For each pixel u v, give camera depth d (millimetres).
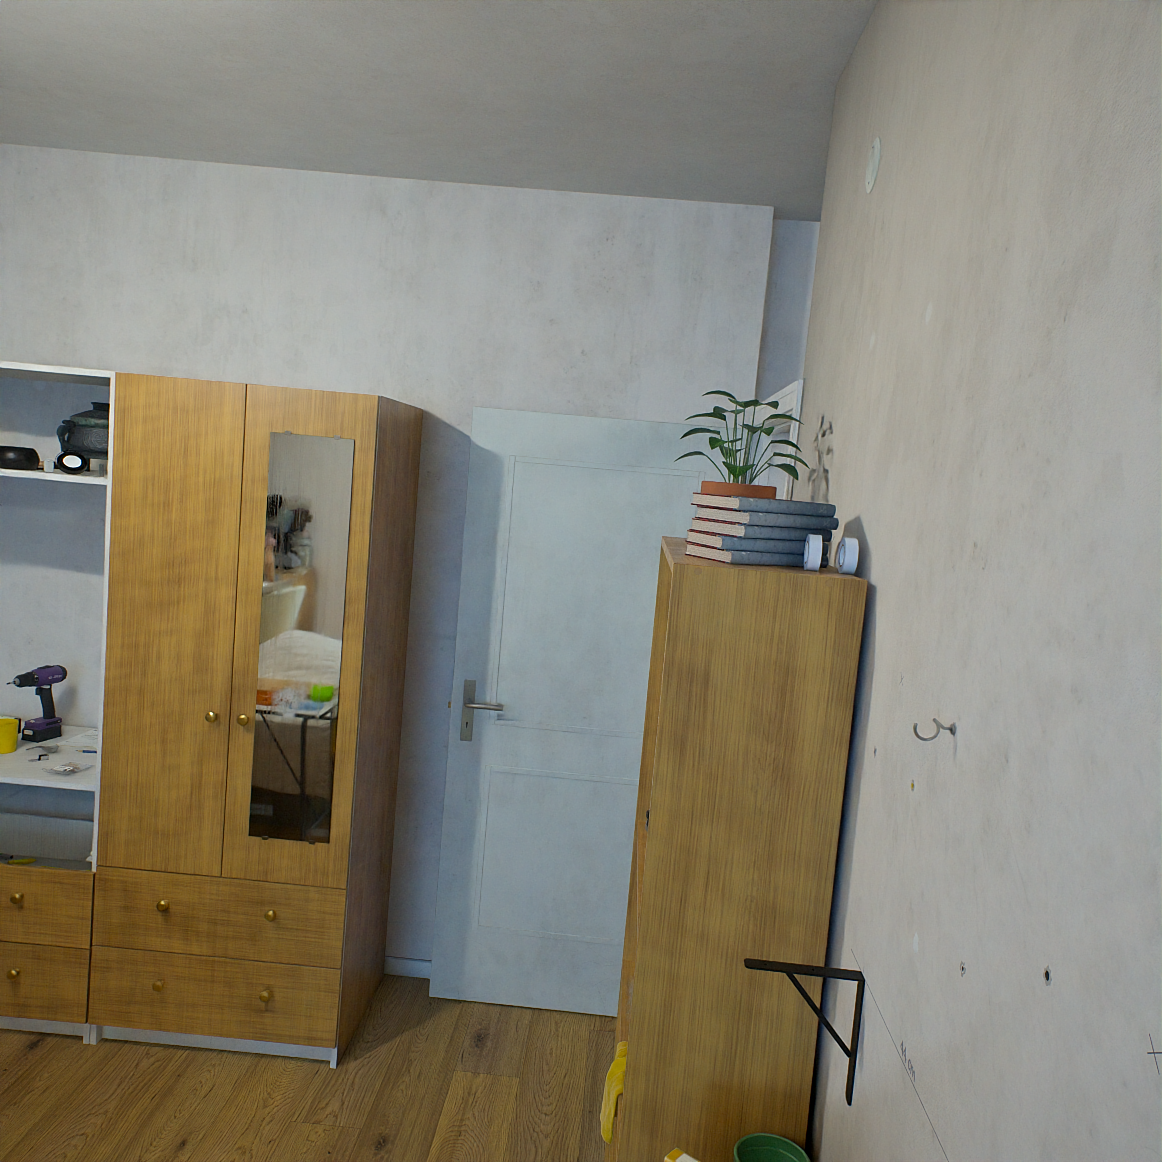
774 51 2177
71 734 3530
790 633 1512
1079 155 919
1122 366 796
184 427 2901
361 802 3095
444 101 2644
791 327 3529
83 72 2695
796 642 1513
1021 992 877
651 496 3319
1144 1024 683
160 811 3021
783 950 1563
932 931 1119
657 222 3370
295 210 3426
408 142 3010
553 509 3339
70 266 3484
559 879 3467
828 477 1956
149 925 3059
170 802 3017
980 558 1070
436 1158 2743
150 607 2959
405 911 3659
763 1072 1584
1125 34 853
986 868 978
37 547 3590
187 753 2999
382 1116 2895
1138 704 724
